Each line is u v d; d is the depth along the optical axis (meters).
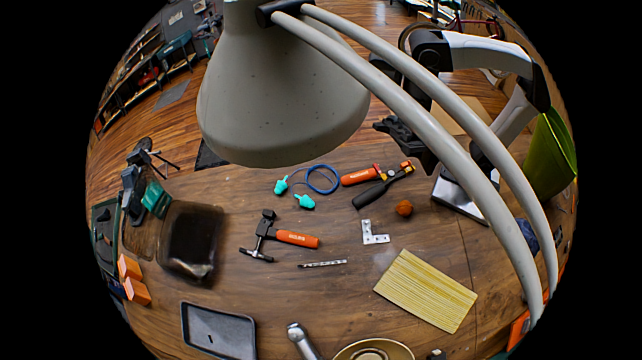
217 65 0.130
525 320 0.235
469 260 0.486
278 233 0.539
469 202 0.545
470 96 2.114
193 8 2.037
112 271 0.562
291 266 0.521
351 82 0.161
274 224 0.576
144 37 1.872
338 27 0.088
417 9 3.653
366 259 0.518
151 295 0.464
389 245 0.530
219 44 0.125
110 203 0.763
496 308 0.401
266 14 0.092
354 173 0.609
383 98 0.069
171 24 2.093
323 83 0.145
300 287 0.494
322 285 0.495
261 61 0.123
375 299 0.470
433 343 0.393
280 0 0.093
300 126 0.151
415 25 1.328
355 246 0.536
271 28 0.112
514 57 0.210
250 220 0.584
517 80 0.285
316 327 0.445
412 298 0.453
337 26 0.088
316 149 0.168
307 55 0.131
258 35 0.113
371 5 3.980
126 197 0.548
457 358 0.351
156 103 2.618
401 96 0.065
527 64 0.196
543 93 0.211
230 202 0.615
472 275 0.465
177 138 2.085
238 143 0.153
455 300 0.434
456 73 2.351
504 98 2.138
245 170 0.664
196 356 0.378
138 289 0.414
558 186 0.379
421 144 0.377
